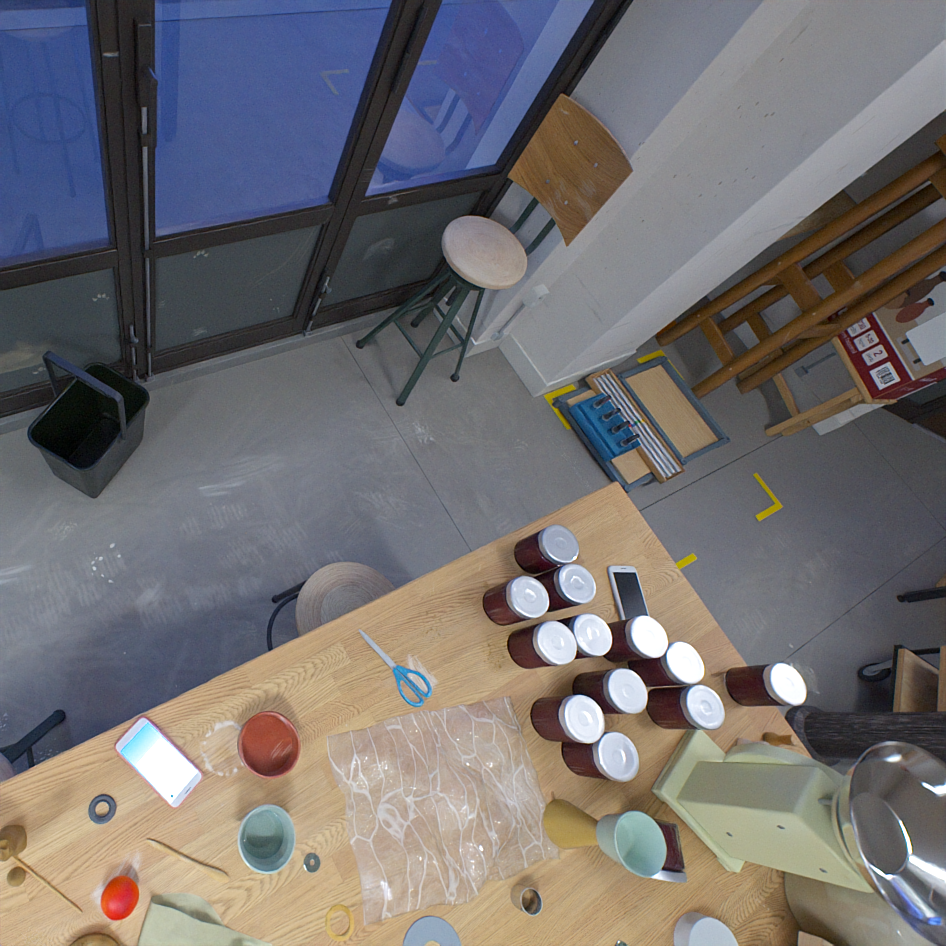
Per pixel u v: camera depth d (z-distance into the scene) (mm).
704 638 1151
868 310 2162
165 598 1759
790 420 2502
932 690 2027
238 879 827
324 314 2128
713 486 2414
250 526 1906
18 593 1674
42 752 1537
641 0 1405
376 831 889
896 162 2159
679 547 2255
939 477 2744
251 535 1895
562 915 901
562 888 916
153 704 1640
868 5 1217
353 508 2013
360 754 927
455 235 1747
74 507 1804
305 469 2031
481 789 947
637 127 1515
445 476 2146
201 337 1931
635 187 1720
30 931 755
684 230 1677
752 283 2285
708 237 1630
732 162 1519
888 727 1783
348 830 881
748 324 2762
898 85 1242
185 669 1694
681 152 1612
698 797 950
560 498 2221
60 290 1456
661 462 2298
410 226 1899
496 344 2416
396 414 2205
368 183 1598
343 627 1000
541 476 2241
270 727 906
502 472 2209
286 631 1800
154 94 1029
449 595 1067
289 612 1825
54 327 1567
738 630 2166
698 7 1315
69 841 801
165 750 860
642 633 1014
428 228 1957
